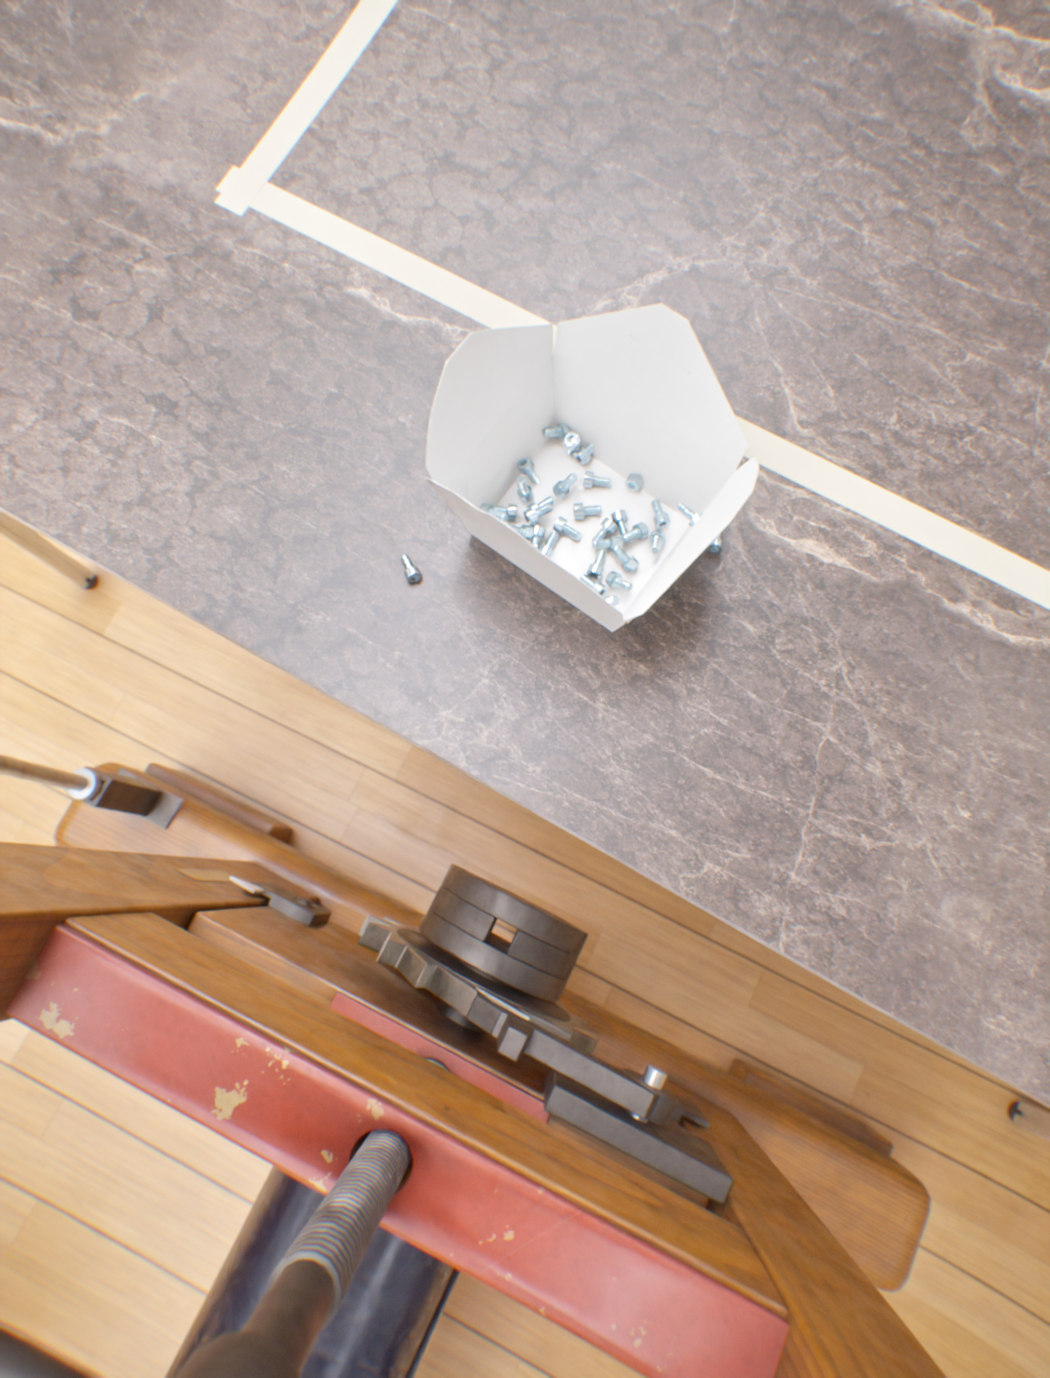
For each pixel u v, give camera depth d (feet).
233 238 1.948
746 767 1.676
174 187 1.979
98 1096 4.211
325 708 4.633
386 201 1.967
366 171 1.985
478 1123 1.768
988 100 2.014
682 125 2.009
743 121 2.010
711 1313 1.569
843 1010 4.281
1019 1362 3.962
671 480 1.721
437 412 1.457
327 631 1.742
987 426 1.834
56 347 1.889
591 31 2.069
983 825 1.649
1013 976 1.588
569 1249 1.593
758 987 4.306
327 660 1.728
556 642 1.734
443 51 2.059
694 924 4.374
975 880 1.626
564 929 2.607
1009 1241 4.055
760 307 1.900
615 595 1.754
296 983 2.344
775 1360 1.554
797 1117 3.570
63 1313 4.018
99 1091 4.216
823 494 1.801
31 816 4.514
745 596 1.753
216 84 2.040
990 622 1.738
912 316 1.893
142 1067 1.667
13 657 4.706
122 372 1.874
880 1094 4.195
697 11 2.079
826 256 1.928
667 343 1.450
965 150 1.987
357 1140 1.683
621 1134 2.143
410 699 1.709
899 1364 1.597
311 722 4.616
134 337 1.893
